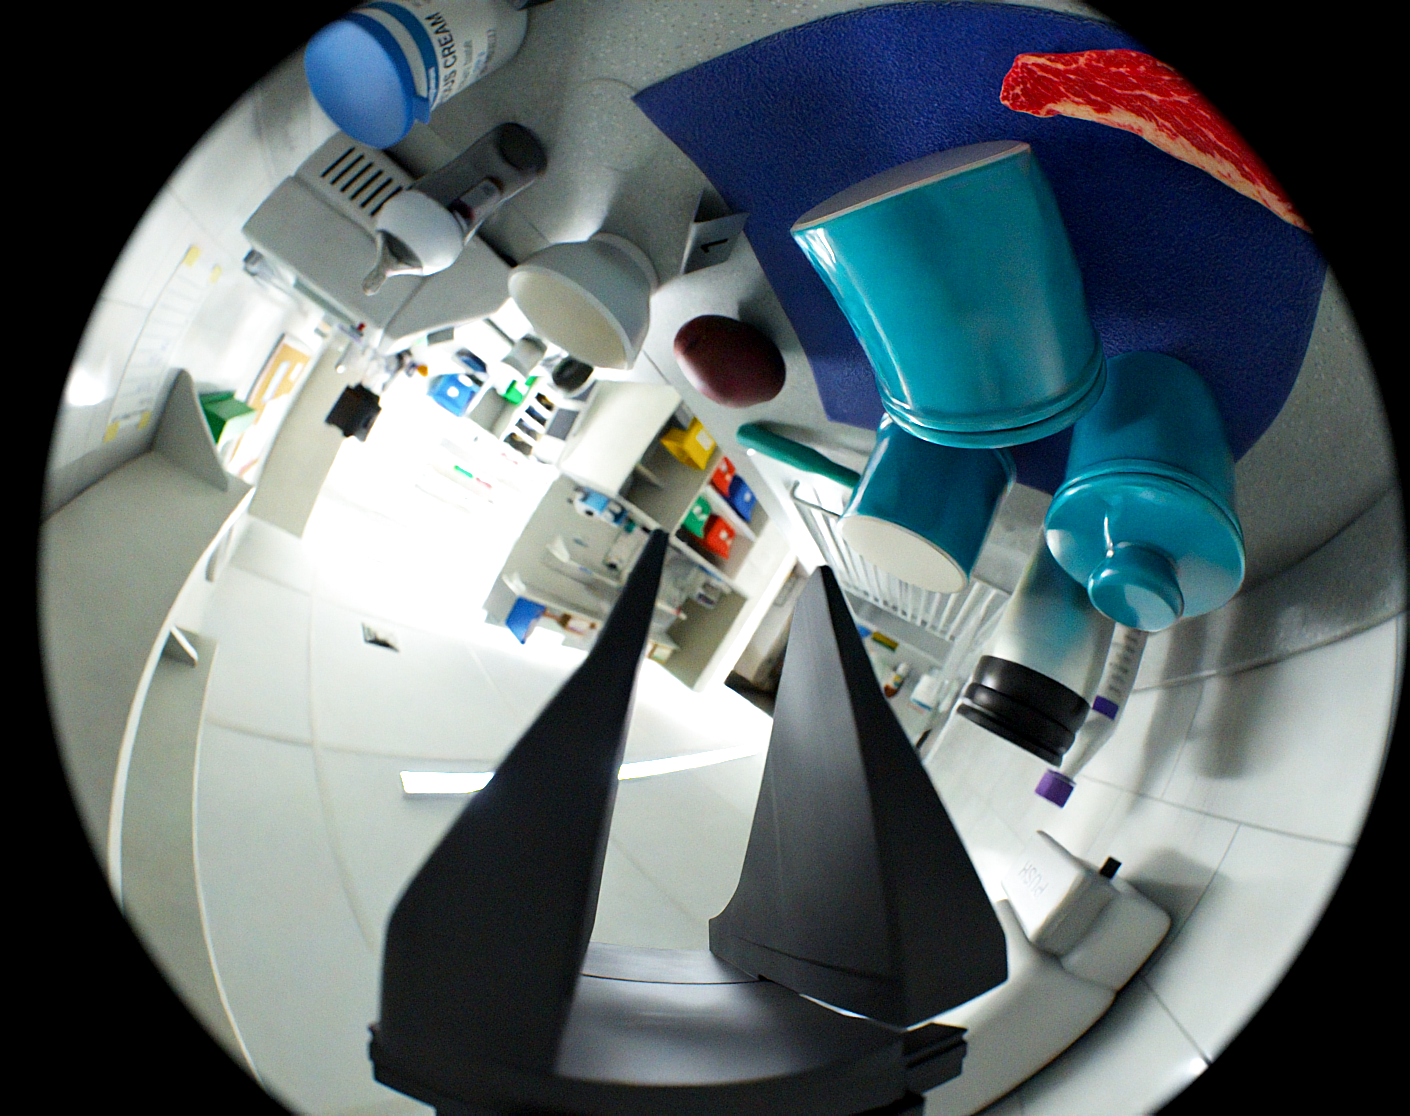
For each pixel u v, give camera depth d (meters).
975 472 0.186
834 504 0.523
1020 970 0.088
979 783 0.611
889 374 0.120
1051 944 0.090
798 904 0.052
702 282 0.236
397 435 2.969
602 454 2.223
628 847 1.524
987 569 0.404
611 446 2.210
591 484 2.171
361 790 0.825
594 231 0.214
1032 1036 0.056
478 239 0.236
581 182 0.163
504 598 2.462
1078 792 0.257
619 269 0.205
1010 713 0.171
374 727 1.127
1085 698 0.152
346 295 0.170
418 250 0.125
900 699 2.085
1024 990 0.077
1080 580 0.148
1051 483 0.211
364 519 2.905
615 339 0.297
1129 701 0.244
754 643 6.515
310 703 0.911
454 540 4.017
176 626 0.214
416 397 2.952
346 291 0.168
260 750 0.560
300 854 0.442
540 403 4.104
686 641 3.955
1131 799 0.166
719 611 3.903
